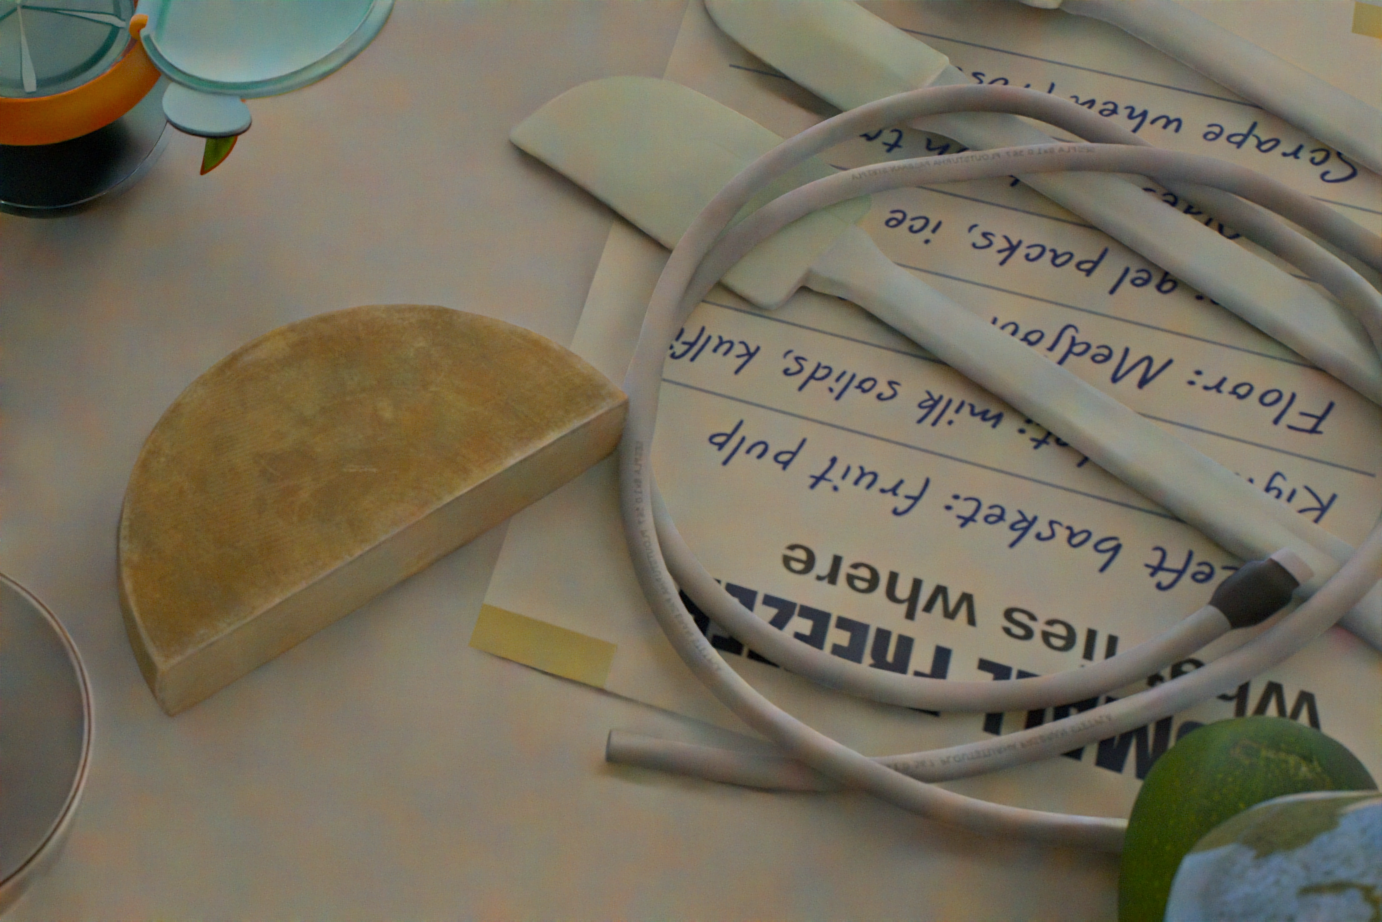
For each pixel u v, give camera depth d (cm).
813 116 50.3
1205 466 43.4
